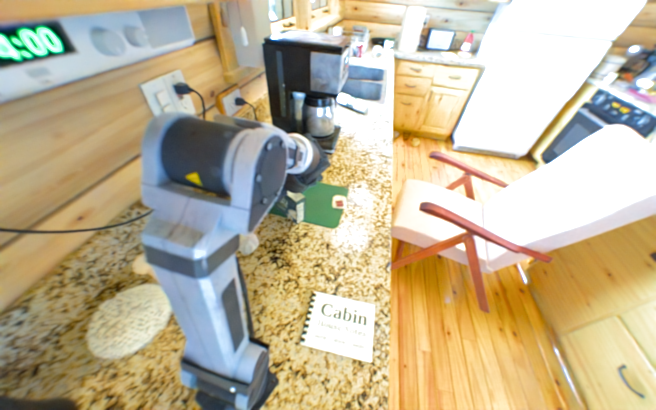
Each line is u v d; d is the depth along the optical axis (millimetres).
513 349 1277
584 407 1113
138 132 525
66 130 398
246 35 719
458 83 2441
